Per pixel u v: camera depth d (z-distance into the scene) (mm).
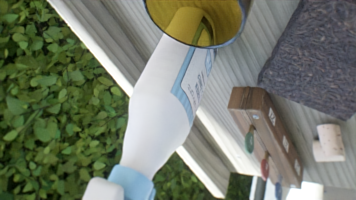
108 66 395
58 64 1319
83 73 1301
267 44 338
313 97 336
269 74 338
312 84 324
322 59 298
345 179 455
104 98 1307
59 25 1358
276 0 297
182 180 1714
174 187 1620
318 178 480
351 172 438
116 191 207
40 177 1175
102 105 1364
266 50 344
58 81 1172
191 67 289
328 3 257
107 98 1317
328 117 380
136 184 233
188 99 279
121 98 1470
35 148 1140
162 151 255
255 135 399
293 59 311
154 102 257
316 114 384
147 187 238
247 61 366
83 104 1324
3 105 1051
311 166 465
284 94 350
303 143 434
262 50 346
